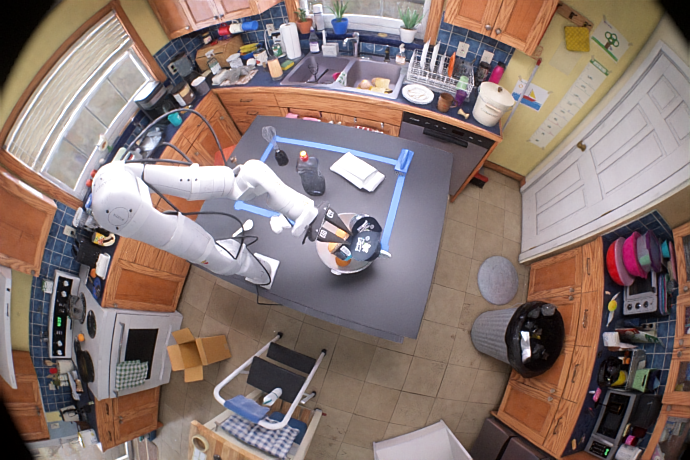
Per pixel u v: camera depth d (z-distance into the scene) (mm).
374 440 1375
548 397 875
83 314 766
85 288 833
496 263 1728
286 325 1664
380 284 891
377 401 1481
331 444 1367
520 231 1849
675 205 312
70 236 757
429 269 903
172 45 1018
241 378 1530
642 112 410
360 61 1293
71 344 686
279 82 1223
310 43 1228
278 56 1320
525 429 919
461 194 1962
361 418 1440
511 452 842
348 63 1330
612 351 644
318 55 1314
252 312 1694
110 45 480
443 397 1467
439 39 1040
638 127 475
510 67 1009
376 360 1579
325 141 1101
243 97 1345
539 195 1631
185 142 1270
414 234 947
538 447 734
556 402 806
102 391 665
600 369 641
